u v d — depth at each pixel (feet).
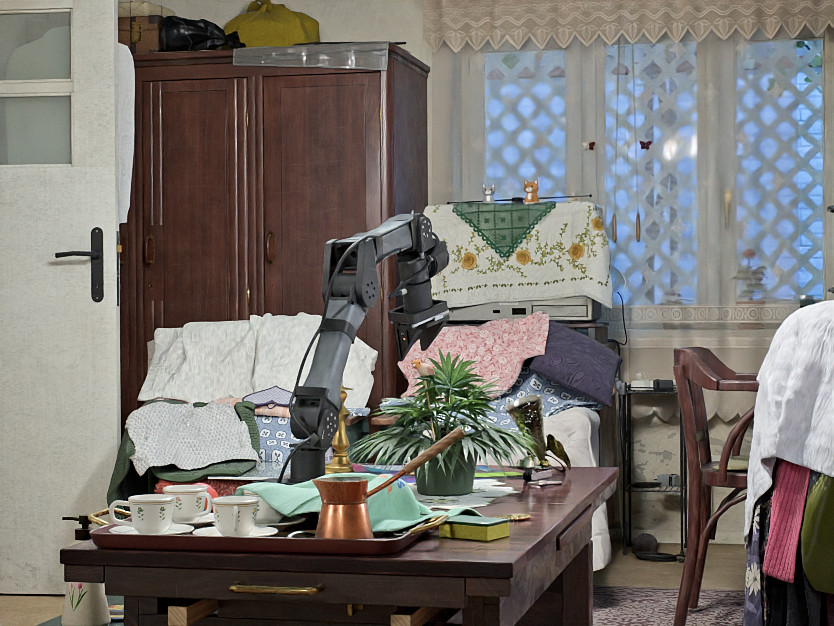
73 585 8.063
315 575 6.755
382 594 6.690
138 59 20.182
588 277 18.737
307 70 19.744
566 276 19.021
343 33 21.755
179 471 15.824
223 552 6.866
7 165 17.161
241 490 7.518
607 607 16.184
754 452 11.599
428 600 6.645
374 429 19.591
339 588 6.732
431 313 10.433
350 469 10.118
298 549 6.782
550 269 19.014
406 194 20.259
